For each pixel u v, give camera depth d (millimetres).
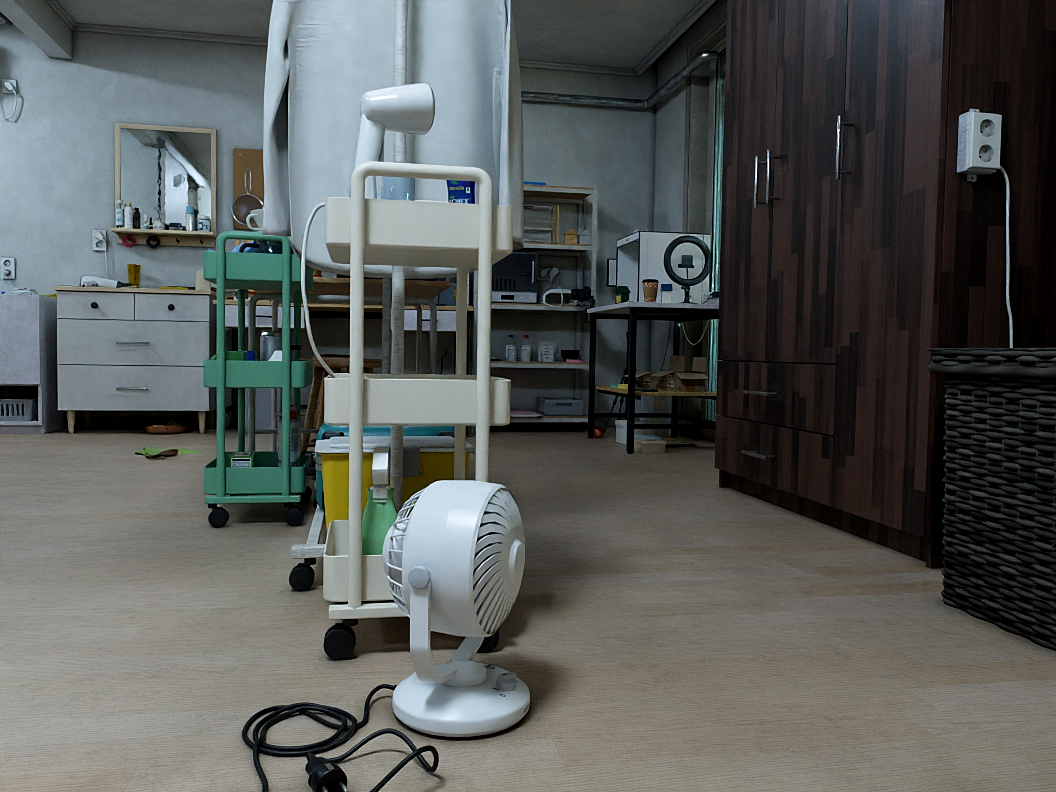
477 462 1361
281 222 1754
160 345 4664
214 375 2294
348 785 952
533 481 3213
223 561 1937
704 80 4956
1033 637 1473
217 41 5027
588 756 1030
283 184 1761
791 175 2598
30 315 4536
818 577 1884
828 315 2385
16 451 3846
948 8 1921
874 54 2180
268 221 1735
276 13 1694
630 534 2300
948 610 1653
